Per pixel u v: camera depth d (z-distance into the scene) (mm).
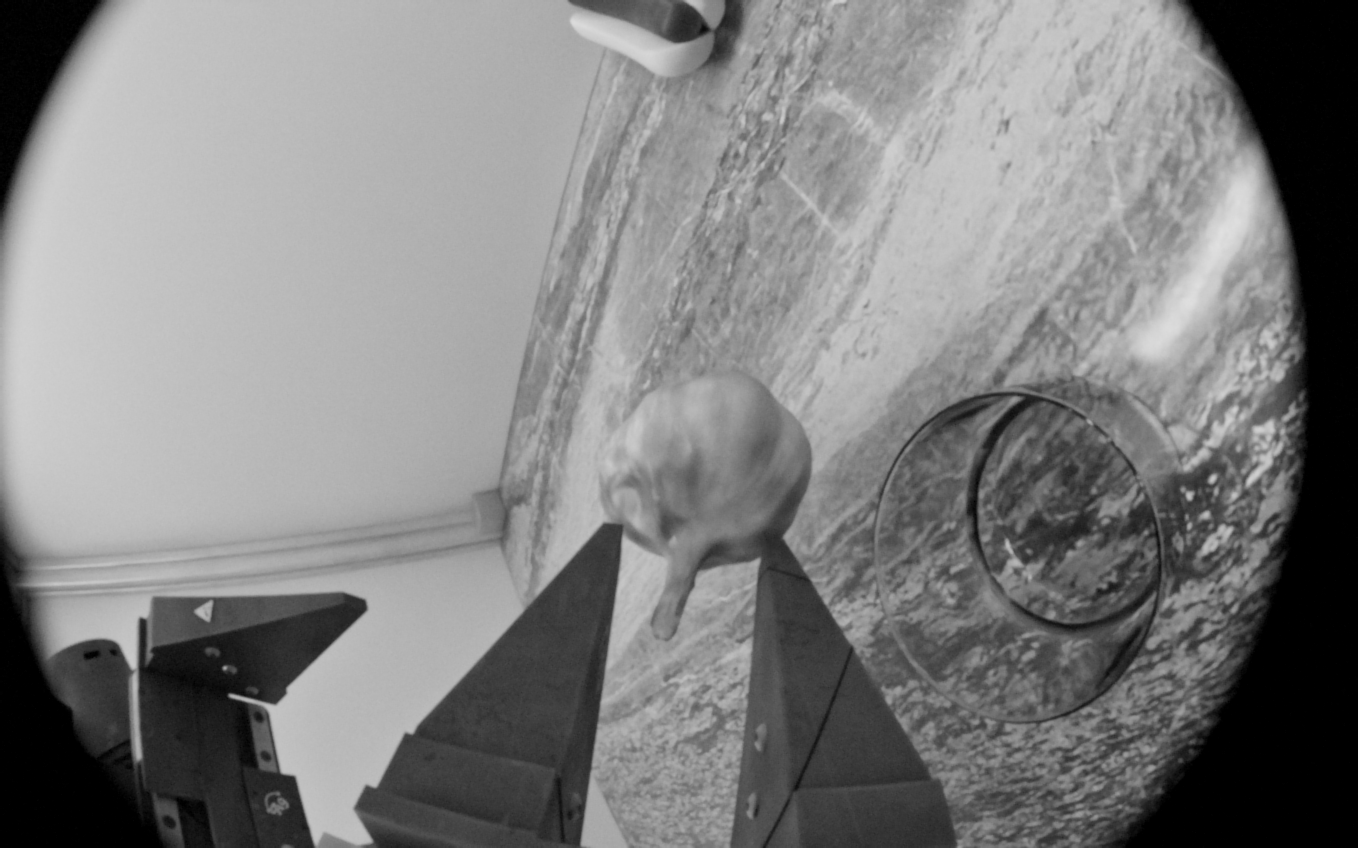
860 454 236
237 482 527
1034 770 153
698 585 354
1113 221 130
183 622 157
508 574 742
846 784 74
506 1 331
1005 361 173
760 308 283
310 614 175
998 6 145
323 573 644
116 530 475
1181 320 114
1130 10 103
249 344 428
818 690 94
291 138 330
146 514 486
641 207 368
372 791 60
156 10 209
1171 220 112
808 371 259
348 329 470
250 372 447
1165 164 110
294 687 532
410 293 475
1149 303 123
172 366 397
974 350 184
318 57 299
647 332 378
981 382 182
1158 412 124
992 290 174
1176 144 104
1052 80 137
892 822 63
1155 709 113
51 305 287
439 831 57
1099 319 140
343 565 654
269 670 181
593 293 440
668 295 352
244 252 370
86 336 326
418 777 68
